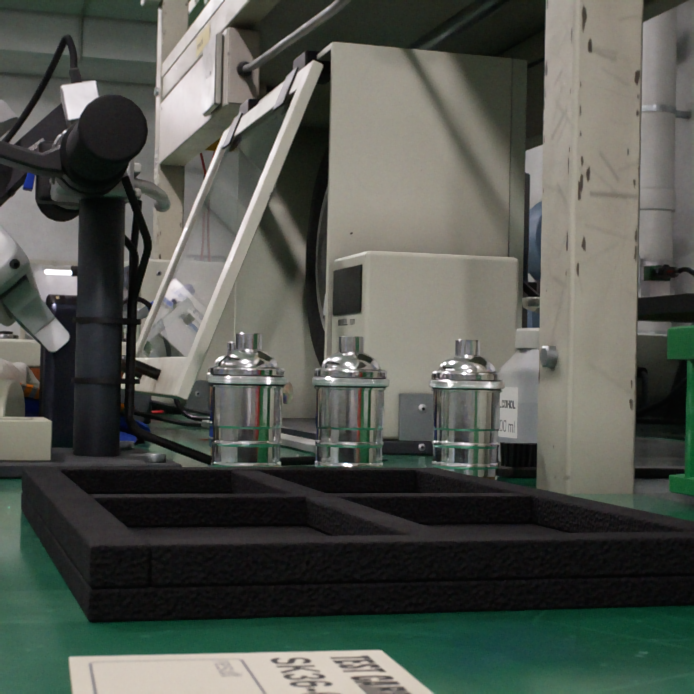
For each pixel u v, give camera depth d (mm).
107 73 12296
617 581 360
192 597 329
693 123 5956
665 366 1995
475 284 1052
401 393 1034
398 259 1034
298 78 1150
